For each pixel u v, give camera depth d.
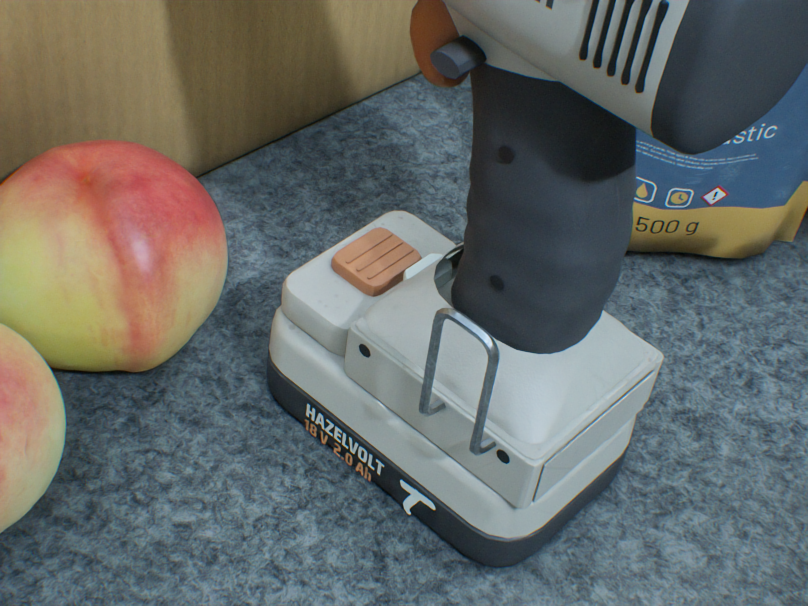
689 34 0.287
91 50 0.474
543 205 0.362
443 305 0.410
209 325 0.501
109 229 0.429
